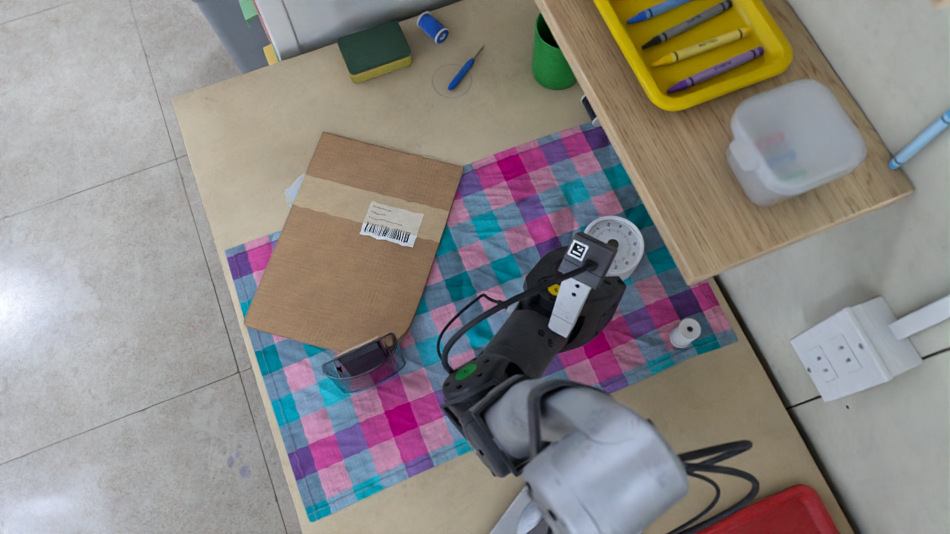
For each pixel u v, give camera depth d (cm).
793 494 83.6
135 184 182.4
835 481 86.1
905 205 58.8
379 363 87.6
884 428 72.7
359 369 85.9
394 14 110.2
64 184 182.6
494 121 102.9
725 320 92.4
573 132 102.0
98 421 162.1
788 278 79.6
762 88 60.1
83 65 194.9
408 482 86.0
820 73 60.6
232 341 168.2
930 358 62.6
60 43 197.5
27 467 158.8
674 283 94.1
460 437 87.6
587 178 99.4
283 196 99.1
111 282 173.5
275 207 98.6
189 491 156.7
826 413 82.4
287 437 87.8
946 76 50.5
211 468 158.3
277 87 105.2
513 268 95.1
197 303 171.4
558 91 104.5
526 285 77.8
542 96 104.2
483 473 86.3
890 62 54.8
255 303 93.3
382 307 92.9
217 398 163.6
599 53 61.5
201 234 177.5
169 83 192.7
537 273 79.4
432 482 86.0
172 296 172.1
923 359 63.6
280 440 87.8
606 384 89.7
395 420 88.4
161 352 167.4
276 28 102.6
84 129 188.1
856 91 59.3
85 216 179.5
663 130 58.9
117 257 175.7
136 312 170.8
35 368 166.4
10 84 193.1
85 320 170.2
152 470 158.3
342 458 86.9
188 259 175.3
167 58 195.4
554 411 43.4
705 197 56.7
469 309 93.1
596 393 42.8
